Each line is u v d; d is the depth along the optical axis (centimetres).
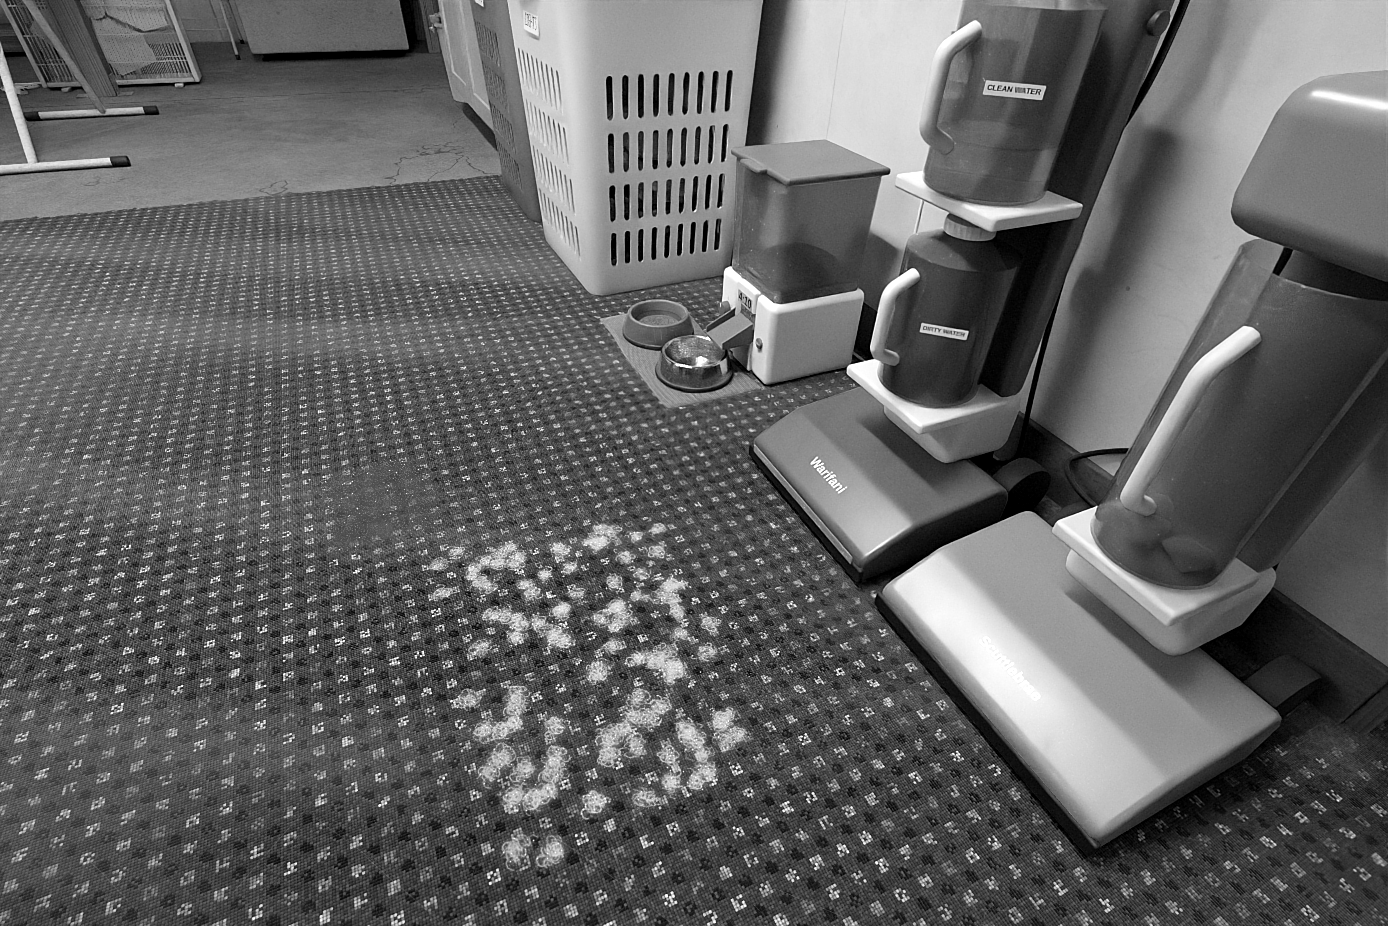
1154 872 58.2
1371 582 65.4
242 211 172.4
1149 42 61.7
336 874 56.0
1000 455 102.4
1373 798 63.9
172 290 137.0
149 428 101.6
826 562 85.0
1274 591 72.8
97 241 154.8
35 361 114.9
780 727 67.5
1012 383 84.0
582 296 141.1
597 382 115.6
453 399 110.2
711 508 92.1
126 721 65.7
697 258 145.7
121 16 265.9
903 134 106.0
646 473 97.3
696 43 118.6
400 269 148.4
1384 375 50.7
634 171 127.9
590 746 65.3
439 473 95.8
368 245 158.2
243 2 310.8
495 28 148.7
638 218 134.1
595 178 125.6
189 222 165.5
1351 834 61.3
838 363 119.8
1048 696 64.0
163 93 271.8
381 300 136.7
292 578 80.2
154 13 269.7
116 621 74.7
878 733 67.4
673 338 124.1
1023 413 97.9
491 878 56.2
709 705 69.1
